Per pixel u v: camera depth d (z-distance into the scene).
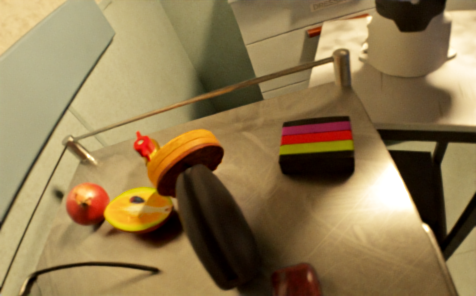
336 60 0.310
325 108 0.320
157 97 0.955
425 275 0.176
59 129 0.506
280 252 0.229
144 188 0.298
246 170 0.301
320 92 0.342
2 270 0.336
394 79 0.469
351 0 0.740
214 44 1.348
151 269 0.253
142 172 0.361
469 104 0.377
